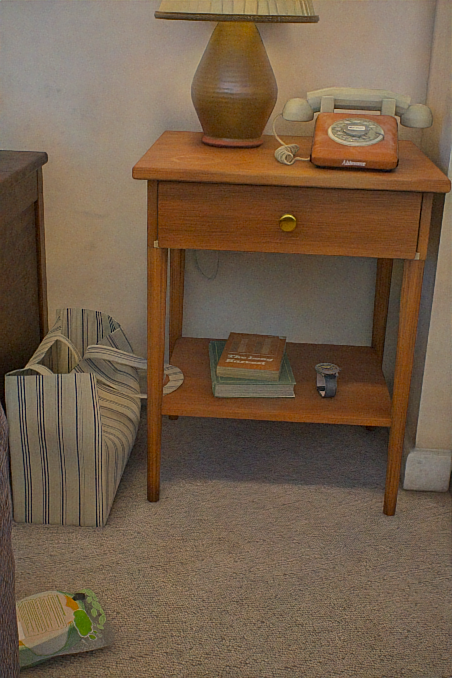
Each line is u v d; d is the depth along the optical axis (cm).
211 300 187.2
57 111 175.1
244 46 148.6
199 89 151.0
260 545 147.0
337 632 127.2
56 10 168.5
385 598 134.9
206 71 150.1
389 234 137.9
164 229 139.6
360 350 180.5
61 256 185.5
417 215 136.7
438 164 154.4
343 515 156.6
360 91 147.9
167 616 129.3
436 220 153.7
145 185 179.4
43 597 127.2
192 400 155.1
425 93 170.3
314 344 182.8
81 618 123.2
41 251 172.9
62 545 145.1
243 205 137.6
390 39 167.2
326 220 137.7
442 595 136.1
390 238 138.2
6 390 142.7
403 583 138.6
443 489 164.5
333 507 159.0
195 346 179.5
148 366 149.4
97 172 179.0
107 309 189.1
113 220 182.3
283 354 167.5
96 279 186.9
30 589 134.1
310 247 139.3
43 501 150.1
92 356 164.1
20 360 164.6
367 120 144.7
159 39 169.4
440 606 133.6
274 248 139.7
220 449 178.1
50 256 185.7
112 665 119.4
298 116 148.9
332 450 179.4
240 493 162.4
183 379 163.6
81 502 149.7
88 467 147.6
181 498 160.1
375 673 119.7
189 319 188.9
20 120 176.1
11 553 67.5
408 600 134.7
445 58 152.9
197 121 174.4
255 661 121.1
